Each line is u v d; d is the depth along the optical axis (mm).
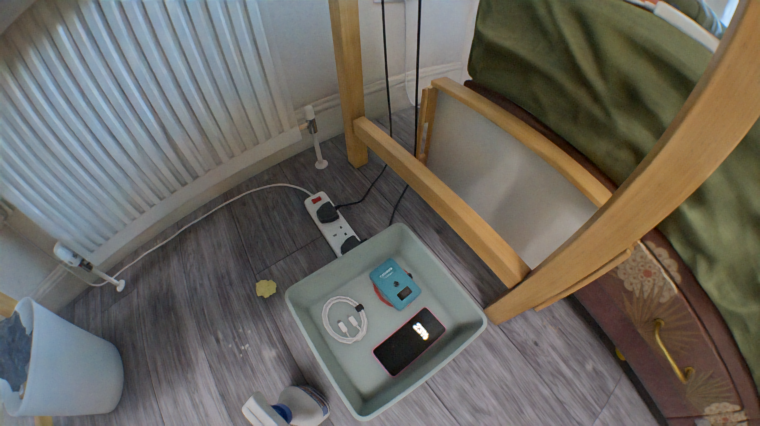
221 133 456
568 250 233
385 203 642
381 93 781
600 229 185
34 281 323
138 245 576
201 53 318
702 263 150
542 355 411
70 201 279
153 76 286
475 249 413
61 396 173
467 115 426
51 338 200
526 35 262
